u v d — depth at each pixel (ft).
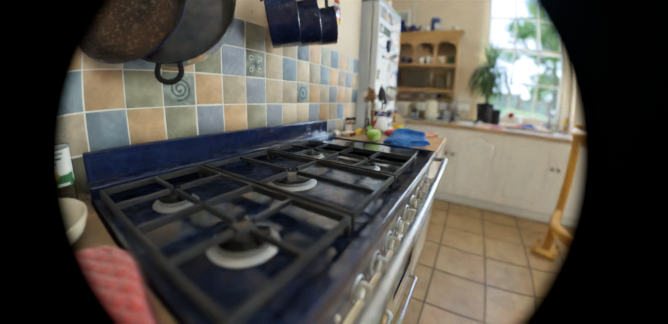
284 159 2.975
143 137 1.969
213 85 2.486
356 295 1.311
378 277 1.816
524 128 6.965
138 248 1.129
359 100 5.868
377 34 5.304
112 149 1.692
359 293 1.302
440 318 3.766
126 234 1.234
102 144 1.690
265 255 1.152
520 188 7.064
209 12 1.703
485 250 5.655
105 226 1.313
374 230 1.340
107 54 1.314
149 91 1.947
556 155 6.293
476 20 8.294
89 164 1.552
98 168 1.614
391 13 5.821
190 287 0.779
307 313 0.790
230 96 2.688
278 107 3.394
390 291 0.959
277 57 3.215
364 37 5.487
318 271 1.075
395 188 2.127
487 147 7.450
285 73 3.400
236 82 2.725
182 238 1.260
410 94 10.025
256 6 2.782
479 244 5.930
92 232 1.116
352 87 5.305
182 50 1.685
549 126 7.413
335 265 1.046
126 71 1.754
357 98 5.887
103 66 1.594
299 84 3.711
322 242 1.102
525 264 4.974
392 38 6.141
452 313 3.850
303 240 1.312
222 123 2.661
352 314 1.400
